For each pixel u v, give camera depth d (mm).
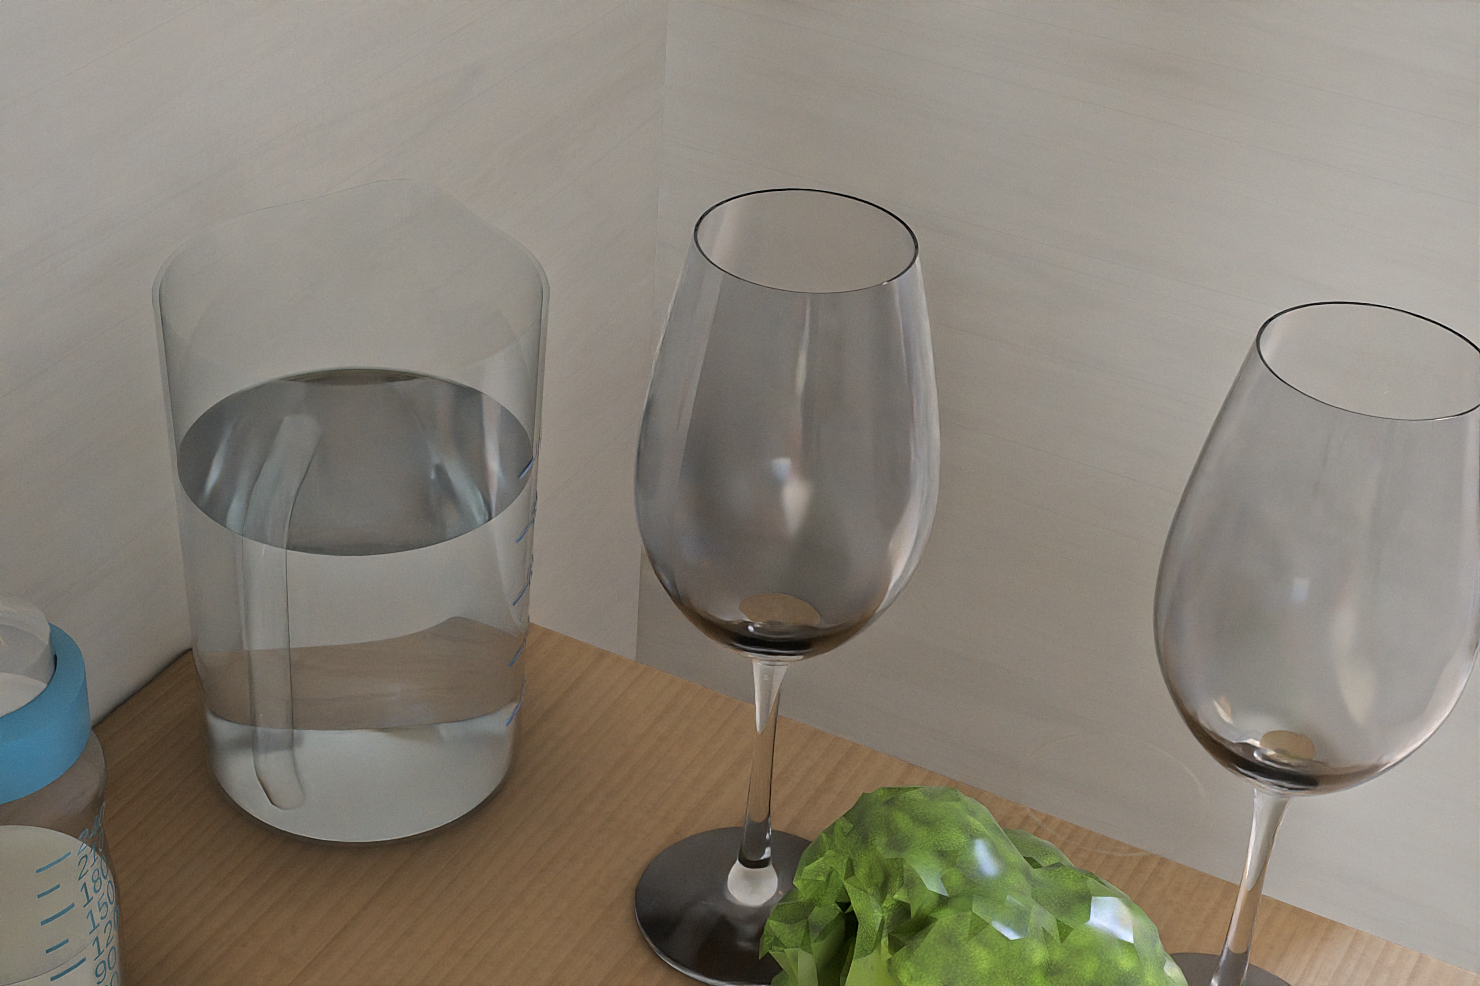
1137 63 950
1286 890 1099
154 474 807
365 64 845
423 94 884
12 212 706
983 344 1041
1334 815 1068
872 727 1168
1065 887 576
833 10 1001
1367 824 1063
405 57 866
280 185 821
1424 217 925
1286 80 925
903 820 577
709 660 1197
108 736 808
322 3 811
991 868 567
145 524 811
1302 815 1076
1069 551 1069
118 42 725
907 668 1141
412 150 889
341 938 738
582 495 1106
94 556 791
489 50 916
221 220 797
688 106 1055
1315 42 913
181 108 761
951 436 1070
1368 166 926
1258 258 964
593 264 1047
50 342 739
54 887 636
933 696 1142
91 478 777
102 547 793
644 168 1063
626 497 1150
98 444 775
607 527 1141
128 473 794
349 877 760
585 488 1107
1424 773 1037
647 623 1204
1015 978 554
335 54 827
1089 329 1014
